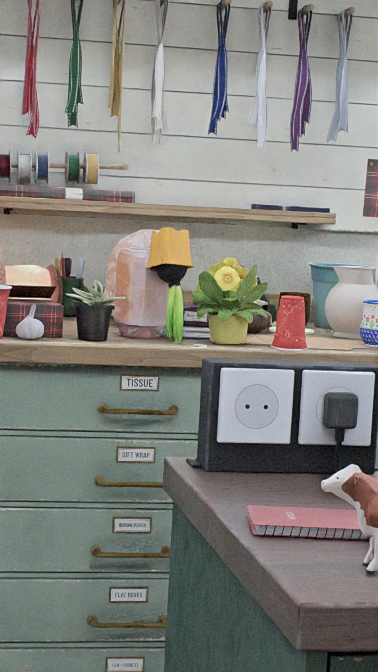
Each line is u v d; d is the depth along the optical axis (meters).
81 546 3.183
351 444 1.716
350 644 1.191
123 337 3.305
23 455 3.140
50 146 3.772
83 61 3.765
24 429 3.137
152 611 3.228
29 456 3.142
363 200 3.938
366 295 3.528
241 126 3.857
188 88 3.821
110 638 3.217
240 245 3.911
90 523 3.182
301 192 3.905
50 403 3.139
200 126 3.837
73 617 3.196
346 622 1.189
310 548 1.362
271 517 1.431
